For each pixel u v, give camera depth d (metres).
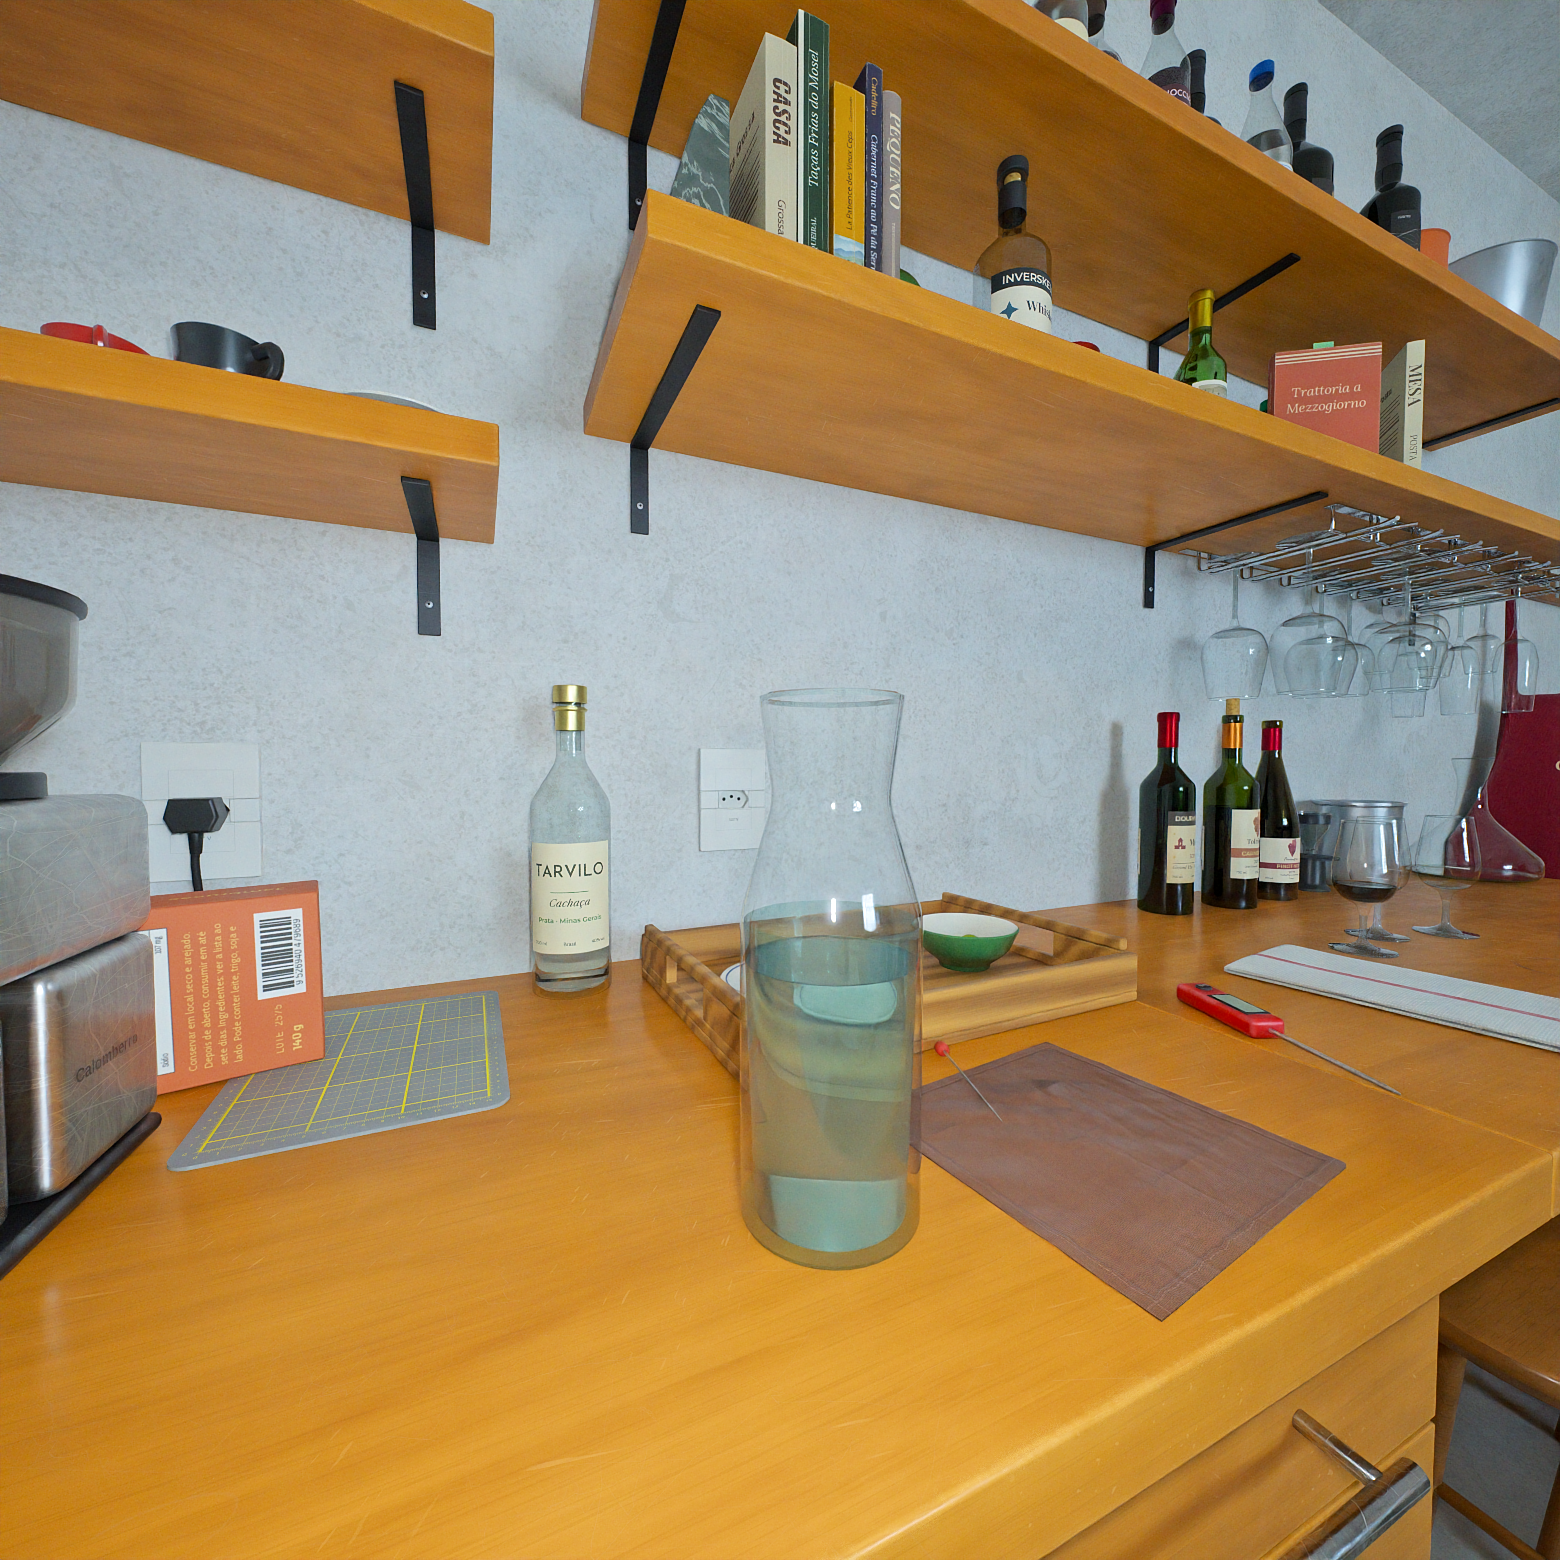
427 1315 0.268
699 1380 0.240
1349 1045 0.527
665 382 0.611
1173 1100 0.438
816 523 0.842
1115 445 0.741
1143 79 0.693
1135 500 0.896
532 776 0.710
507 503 0.692
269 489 0.548
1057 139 0.730
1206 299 0.877
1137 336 1.066
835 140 0.566
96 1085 0.337
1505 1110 0.428
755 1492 0.203
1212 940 0.841
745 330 0.545
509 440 0.691
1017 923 0.929
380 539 0.646
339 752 0.637
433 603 0.660
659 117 0.705
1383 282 0.945
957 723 0.944
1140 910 1.013
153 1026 0.388
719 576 0.790
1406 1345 0.376
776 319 0.532
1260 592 1.226
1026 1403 0.232
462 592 0.677
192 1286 0.283
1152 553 1.091
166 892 0.586
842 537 0.858
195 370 0.428
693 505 0.774
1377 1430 0.366
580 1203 0.337
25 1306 0.272
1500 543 1.068
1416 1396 0.383
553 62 0.697
